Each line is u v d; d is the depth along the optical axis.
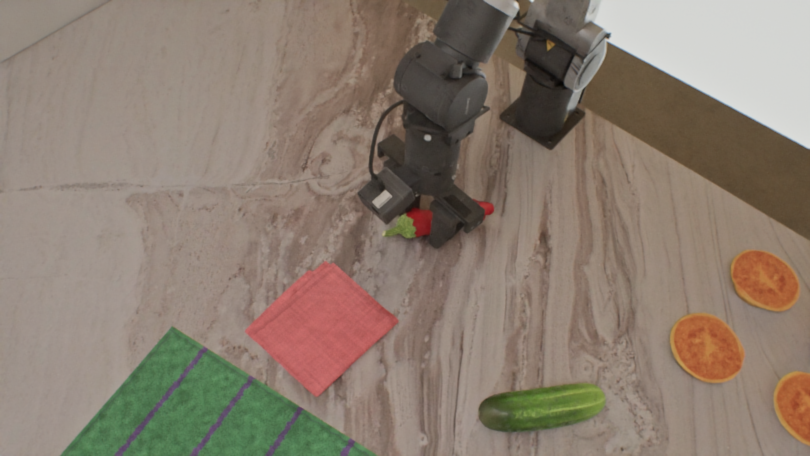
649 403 0.650
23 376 0.642
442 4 2.395
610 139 0.843
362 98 0.867
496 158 0.818
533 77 0.778
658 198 0.793
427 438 0.624
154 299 0.694
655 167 0.820
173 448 0.606
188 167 0.794
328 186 0.785
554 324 0.695
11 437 0.609
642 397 0.654
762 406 0.652
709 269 0.739
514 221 0.766
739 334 0.696
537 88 0.772
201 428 0.617
